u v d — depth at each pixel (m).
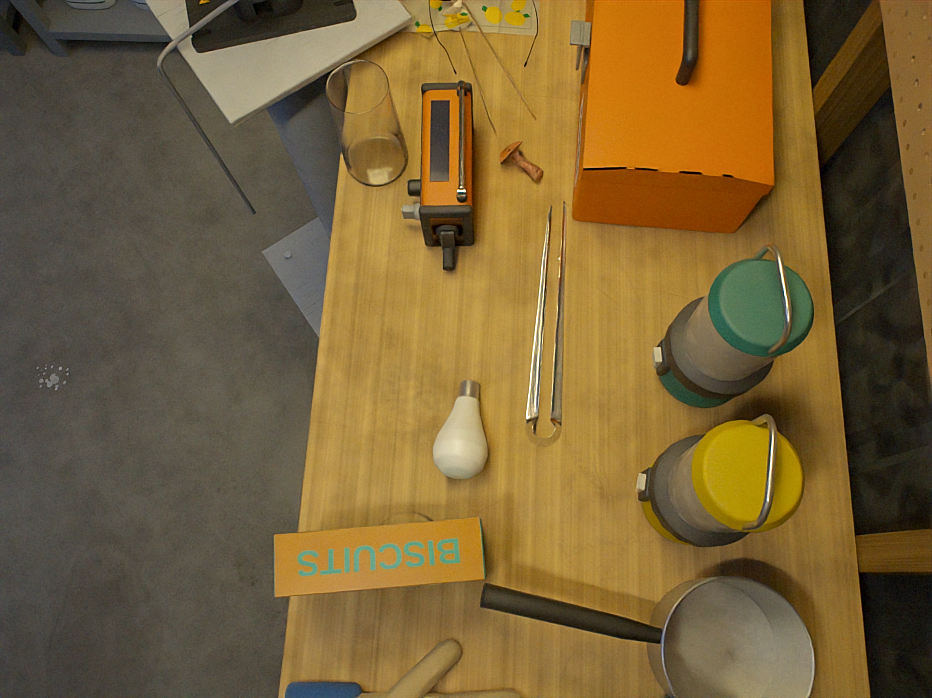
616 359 0.846
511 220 0.900
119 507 1.683
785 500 0.592
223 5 0.885
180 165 1.936
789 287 0.643
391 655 0.760
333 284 0.881
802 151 0.918
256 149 1.945
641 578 0.777
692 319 0.721
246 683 1.569
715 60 0.807
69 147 1.959
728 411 0.826
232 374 1.768
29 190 1.924
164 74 0.951
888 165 0.880
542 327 0.857
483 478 0.810
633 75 0.804
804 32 0.969
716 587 0.768
